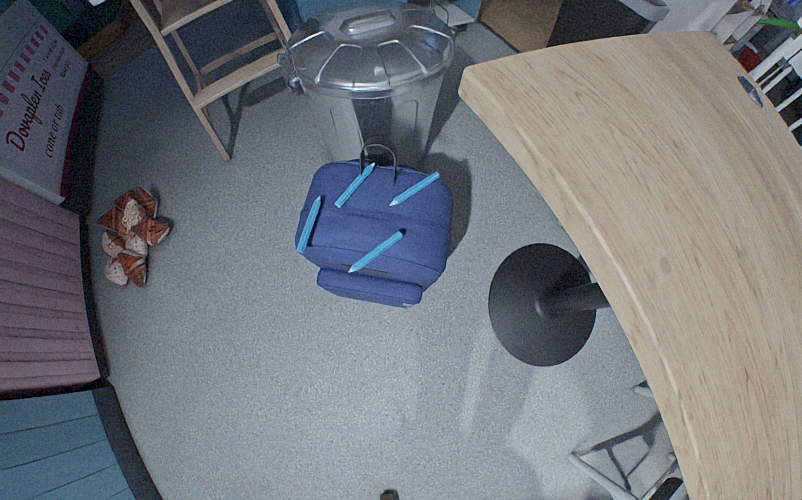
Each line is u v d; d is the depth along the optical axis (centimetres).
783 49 21.1
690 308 12.0
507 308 83.1
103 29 126.0
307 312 83.3
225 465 67.2
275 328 81.6
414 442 72.4
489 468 69.4
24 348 39.4
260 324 81.8
